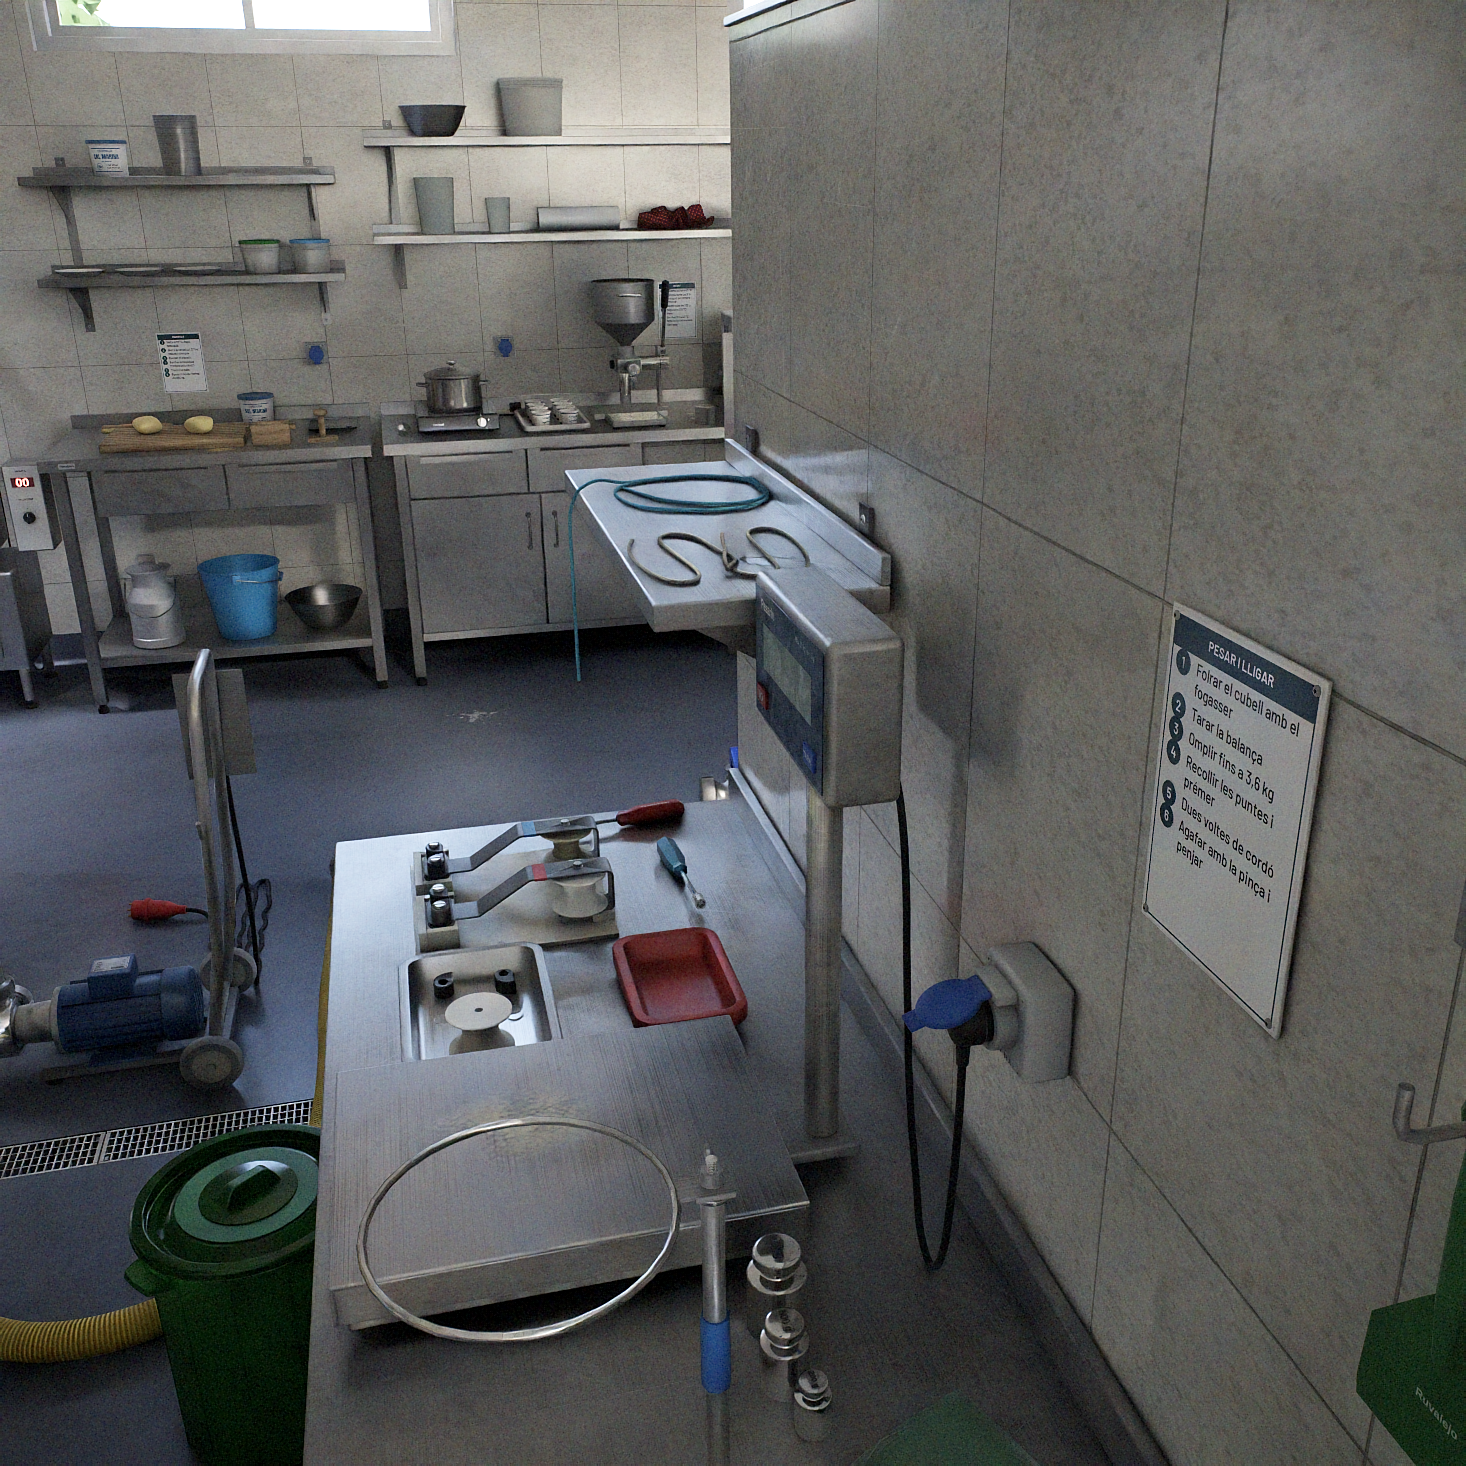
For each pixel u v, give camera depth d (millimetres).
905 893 1193
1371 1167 746
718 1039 1446
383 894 1894
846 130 1392
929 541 1280
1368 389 689
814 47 1464
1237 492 803
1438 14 623
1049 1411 1100
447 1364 1150
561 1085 1377
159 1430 2170
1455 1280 584
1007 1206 1241
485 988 1670
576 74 5240
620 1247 1187
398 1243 1178
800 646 1148
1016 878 1163
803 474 1657
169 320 5210
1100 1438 1070
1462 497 635
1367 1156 749
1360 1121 751
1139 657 930
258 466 4819
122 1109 2907
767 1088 1485
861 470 1448
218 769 3047
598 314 5174
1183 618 858
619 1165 1266
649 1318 1192
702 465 1935
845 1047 1553
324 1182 1358
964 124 1119
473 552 5129
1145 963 963
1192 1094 919
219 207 5119
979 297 1122
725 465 1933
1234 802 824
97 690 4990
